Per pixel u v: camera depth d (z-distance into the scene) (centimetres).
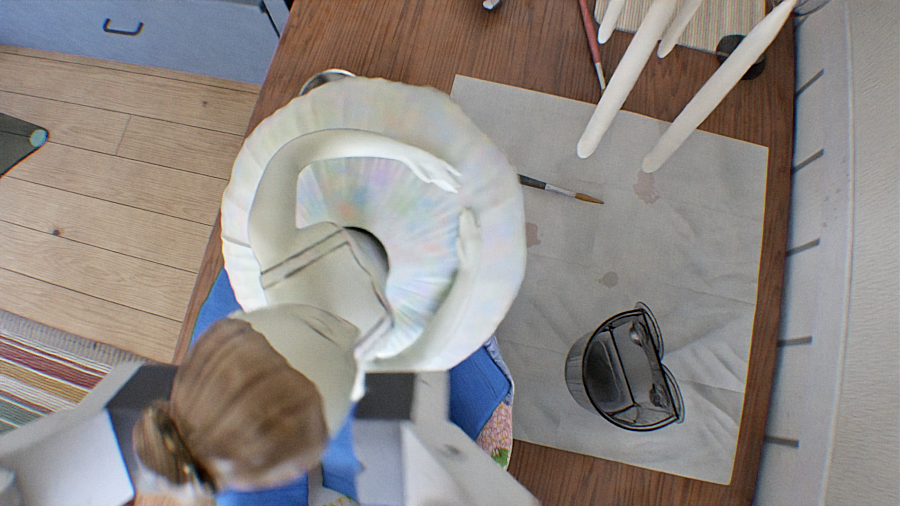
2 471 6.4
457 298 17.2
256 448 6.6
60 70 157.2
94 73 156.5
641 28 28.6
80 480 7.8
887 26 41.6
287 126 18.2
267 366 7.0
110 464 8.2
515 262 19.3
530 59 56.8
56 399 133.9
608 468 47.6
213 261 52.3
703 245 52.0
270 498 42.0
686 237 52.2
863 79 44.6
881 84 41.8
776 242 52.1
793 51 57.2
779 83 56.1
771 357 49.6
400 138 17.5
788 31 57.7
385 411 8.3
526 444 48.2
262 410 6.7
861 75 45.0
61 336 137.8
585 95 55.8
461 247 17.3
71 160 150.0
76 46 141.0
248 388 6.8
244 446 6.6
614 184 53.5
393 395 8.7
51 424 7.5
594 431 48.3
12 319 138.9
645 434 48.2
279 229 11.7
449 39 57.5
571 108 55.4
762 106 55.5
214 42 124.9
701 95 32.9
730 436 47.9
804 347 46.8
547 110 55.4
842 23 48.3
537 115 55.3
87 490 7.9
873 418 35.4
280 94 56.3
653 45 29.3
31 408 133.4
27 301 140.6
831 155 47.5
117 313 139.7
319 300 11.4
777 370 50.4
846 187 44.2
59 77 156.6
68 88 155.6
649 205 52.9
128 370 9.2
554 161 54.0
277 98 56.2
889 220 38.4
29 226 145.6
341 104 18.0
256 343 7.3
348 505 45.0
